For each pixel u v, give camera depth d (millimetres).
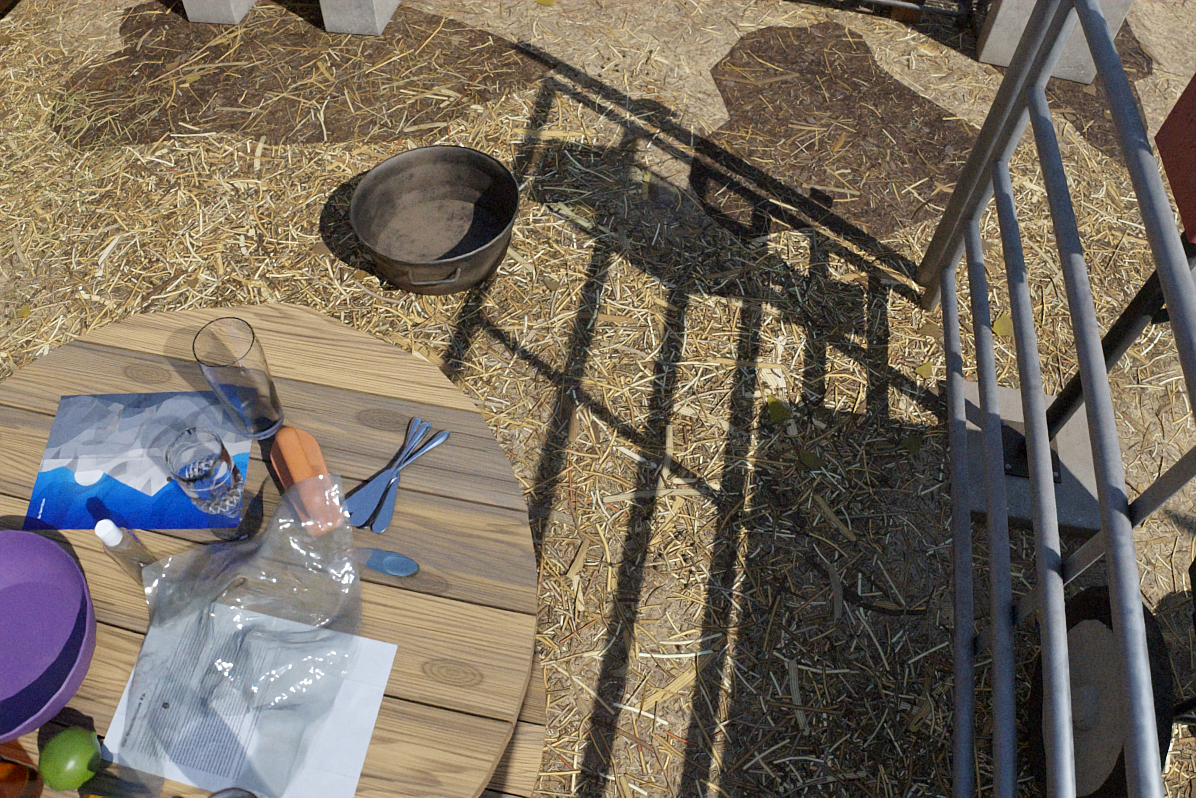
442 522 1070
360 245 2161
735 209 2262
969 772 1335
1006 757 1200
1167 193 2387
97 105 2476
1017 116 1597
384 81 2534
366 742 917
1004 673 1273
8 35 2701
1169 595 1676
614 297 2085
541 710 1503
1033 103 1508
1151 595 1677
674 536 1743
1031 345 1418
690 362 1984
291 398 1166
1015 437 1825
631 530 1748
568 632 1626
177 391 1166
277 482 1094
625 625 1636
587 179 2312
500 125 2430
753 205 2273
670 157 2371
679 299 2087
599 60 2616
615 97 2514
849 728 1530
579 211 2243
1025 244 2236
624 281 2114
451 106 2472
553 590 1673
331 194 2262
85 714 915
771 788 1468
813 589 1684
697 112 2486
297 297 2063
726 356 1996
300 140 2381
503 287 2094
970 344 2037
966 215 1832
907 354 2014
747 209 2262
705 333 2031
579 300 2077
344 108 2460
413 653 976
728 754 1502
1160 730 1139
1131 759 870
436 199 2245
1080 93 2642
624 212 2245
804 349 2014
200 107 2466
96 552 1028
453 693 952
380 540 1054
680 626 1637
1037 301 2123
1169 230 1010
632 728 1527
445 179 2206
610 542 1732
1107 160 2457
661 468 1829
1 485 1074
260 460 1117
